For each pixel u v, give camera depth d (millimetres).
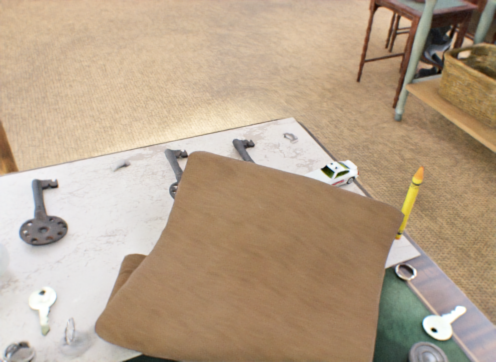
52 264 426
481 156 1837
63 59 2396
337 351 339
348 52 2582
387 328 387
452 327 390
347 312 375
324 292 388
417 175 411
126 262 408
